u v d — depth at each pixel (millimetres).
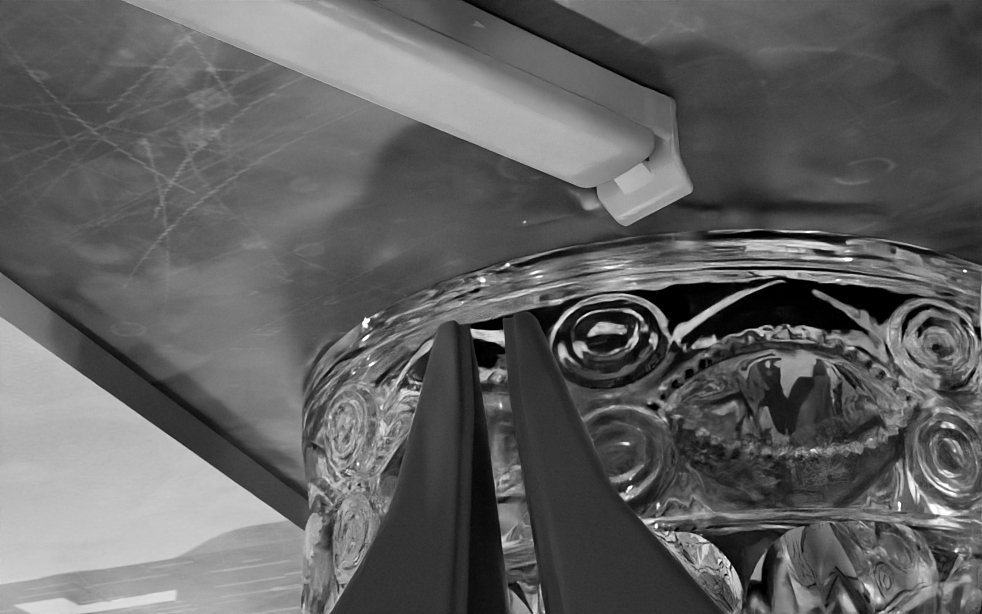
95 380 302
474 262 289
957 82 251
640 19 231
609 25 232
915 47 242
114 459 333
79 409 311
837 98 252
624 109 240
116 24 223
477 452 165
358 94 223
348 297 296
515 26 230
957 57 245
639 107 243
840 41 239
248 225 272
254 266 284
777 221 284
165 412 325
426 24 218
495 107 228
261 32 210
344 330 307
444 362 171
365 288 294
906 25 237
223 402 331
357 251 282
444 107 227
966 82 251
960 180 277
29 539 368
